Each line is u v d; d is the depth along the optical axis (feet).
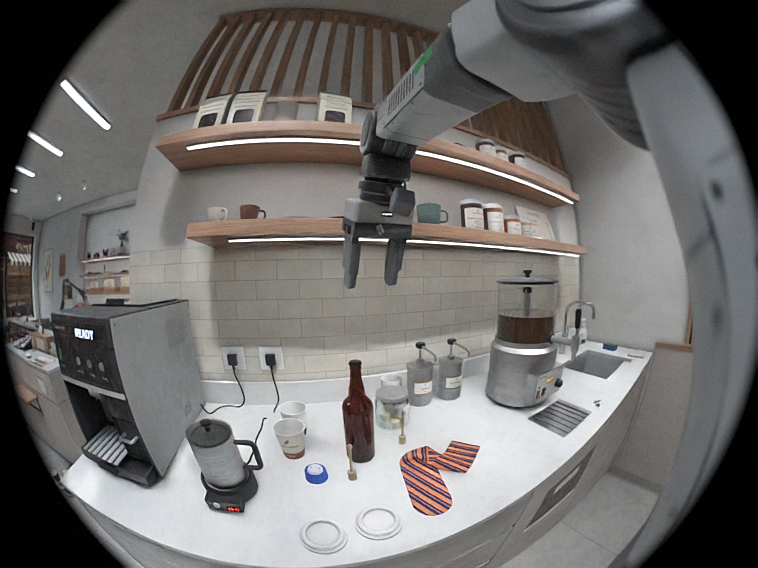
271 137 1.876
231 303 2.349
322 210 2.664
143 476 0.626
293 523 0.884
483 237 2.484
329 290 2.695
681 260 1.825
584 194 3.998
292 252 2.559
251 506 0.937
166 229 2.051
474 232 2.444
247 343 2.407
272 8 2.122
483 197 3.372
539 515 1.368
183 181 2.089
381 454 1.715
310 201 2.617
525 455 1.416
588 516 1.651
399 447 1.810
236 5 1.687
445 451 1.689
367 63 2.840
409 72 0.565
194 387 1.855
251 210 1.959
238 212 2.359
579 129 3.630
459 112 0.575
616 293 3.409
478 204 2.691
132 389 0.860
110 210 7.747
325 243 2.601
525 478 1.153
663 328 2.213
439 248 3.113
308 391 2.588
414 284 3.011
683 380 1.484
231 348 2.331
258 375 2.441
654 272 2.480
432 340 3.108
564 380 2.586
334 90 5.438
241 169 2.337
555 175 4.096
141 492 0.551
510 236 2.623
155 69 2.227
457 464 1.462
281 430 1.695
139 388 0.944
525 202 3.697
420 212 2.542
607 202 3.434
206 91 4.041
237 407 2.236
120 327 0.863
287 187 2.527
